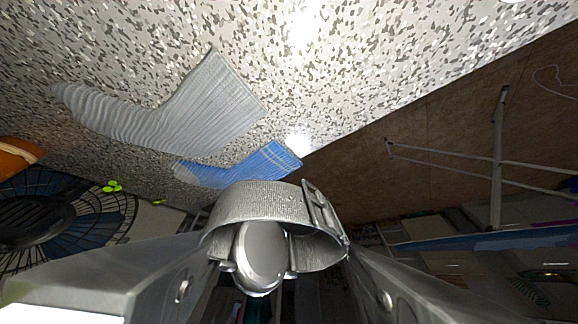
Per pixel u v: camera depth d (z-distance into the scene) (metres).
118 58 0.135
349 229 3.093
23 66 0.144
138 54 0.132
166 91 0.158
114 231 0.467
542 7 0.100
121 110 0.168
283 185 0.059
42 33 0.123
